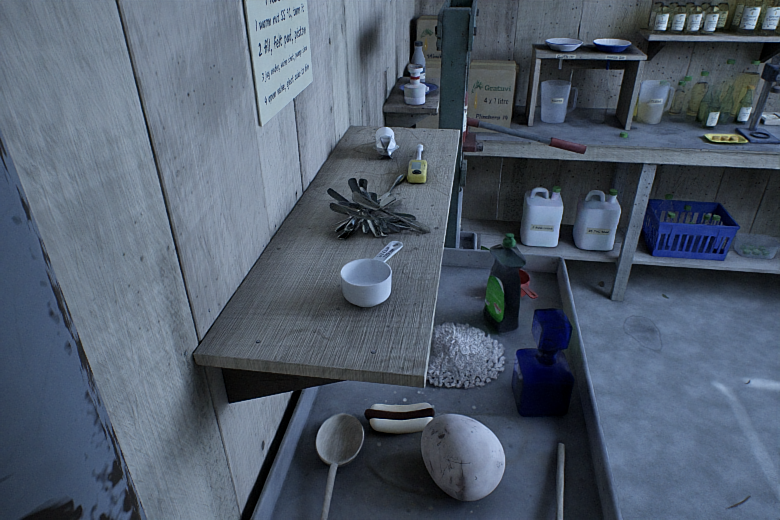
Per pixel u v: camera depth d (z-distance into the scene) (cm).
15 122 43.7
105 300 56.2
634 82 260.1
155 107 62.5
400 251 97.7
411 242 100.5
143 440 65.0
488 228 328.1
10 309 22.4
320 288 88.0
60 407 25.6
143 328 63.3
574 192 330.1
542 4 282.1
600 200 299.5
